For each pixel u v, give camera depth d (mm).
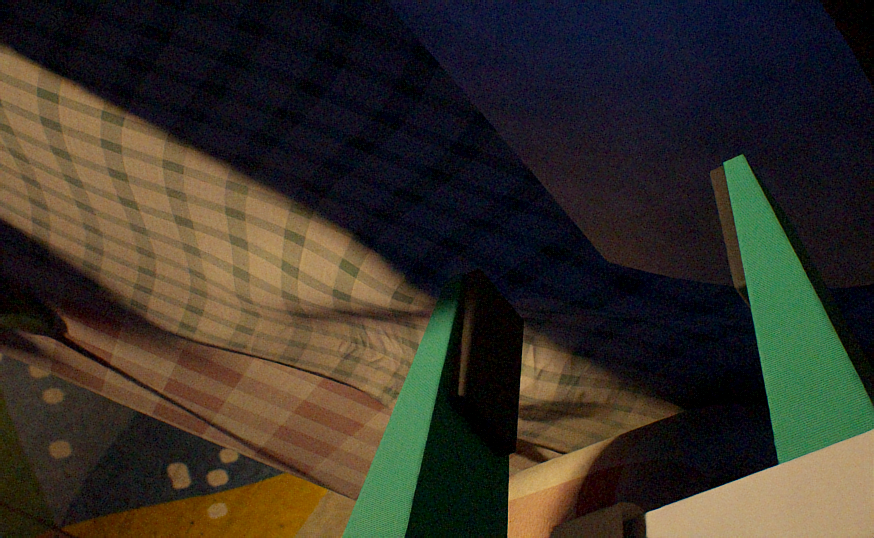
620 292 395
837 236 317
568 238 391
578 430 522
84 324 618
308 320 508
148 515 802
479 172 376
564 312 423
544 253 402
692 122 302
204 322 552
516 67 309
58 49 394
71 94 417
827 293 160
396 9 307
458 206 397
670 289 385
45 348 676
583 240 388
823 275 333
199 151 422
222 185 438
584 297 404
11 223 533
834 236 317
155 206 471
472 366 170
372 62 345
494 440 167
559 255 399
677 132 307
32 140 457
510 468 593
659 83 294
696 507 85
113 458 799
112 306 582
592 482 446
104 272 546
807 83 276
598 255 391
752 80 282
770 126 293
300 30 343
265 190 430
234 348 566
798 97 281
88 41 384
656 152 316
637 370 454
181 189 451
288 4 334
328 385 577
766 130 294
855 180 297
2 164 485
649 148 316
